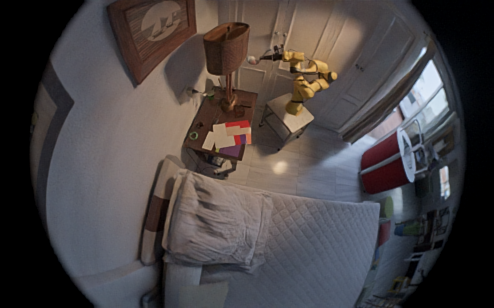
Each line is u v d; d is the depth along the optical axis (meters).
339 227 0.860
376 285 0.724
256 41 1.035
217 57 0.590
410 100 2.288
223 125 1.098
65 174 0.123
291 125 1.294
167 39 0.459
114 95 0.314
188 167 1.242
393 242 1.115
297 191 1.500
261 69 1.332
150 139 0.625
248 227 0.706
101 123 0.284
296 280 0.671
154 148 0.678
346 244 0.791
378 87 0.965
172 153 0.907
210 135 1.047
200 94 1.137
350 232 0.837
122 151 0.427
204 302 0.390
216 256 0.553
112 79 0.275
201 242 0.552
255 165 1.587
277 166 1.605
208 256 0.536
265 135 1.760
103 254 0.216
